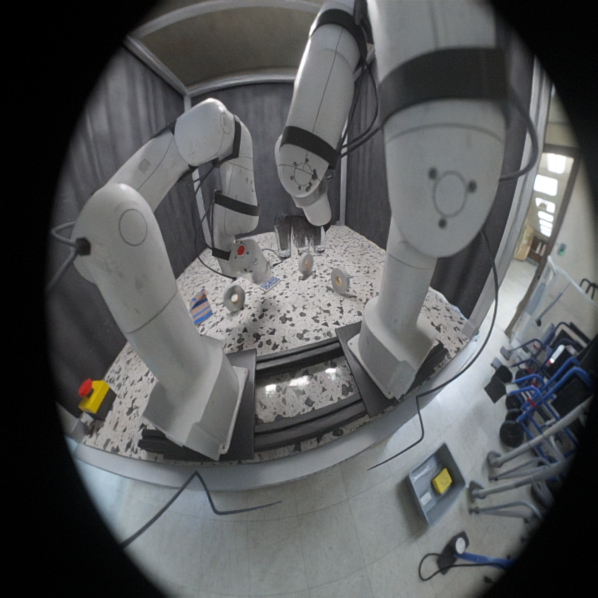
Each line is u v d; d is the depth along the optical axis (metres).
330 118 0.129
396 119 0.055
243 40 0.542
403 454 0.662
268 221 1.152
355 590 0.210
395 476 0.581
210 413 0.130
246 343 0.338
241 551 0.294
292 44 0.700
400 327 0.201
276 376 0.280
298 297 0.486
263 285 0.528
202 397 0.131
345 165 1.076
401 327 0.201
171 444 0.122
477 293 0.338
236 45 0.562
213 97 0.570
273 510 0.472
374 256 0.767
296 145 0.138
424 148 0.051
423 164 0.056
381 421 0.216
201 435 0.115
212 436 0.131
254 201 0.279
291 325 0.391
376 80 0.522
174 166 0.146
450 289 0.448
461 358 0.283
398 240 0.168
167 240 0.545
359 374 0.247
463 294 0.402
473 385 0.871
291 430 0.185
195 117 0.112
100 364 0.150
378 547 0.337
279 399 0.245
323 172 0.181
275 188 1.052
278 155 0.176
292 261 0.708
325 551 0.347
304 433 0.182
